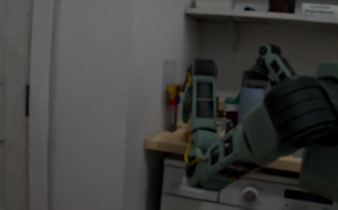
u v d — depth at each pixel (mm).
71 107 1147
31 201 1223
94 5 1084
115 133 1109
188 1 1555
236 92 1782
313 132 545
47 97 1152
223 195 1225
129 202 1185
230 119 1410
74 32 1115
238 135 682
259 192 1186
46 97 1153
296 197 1149
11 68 1209
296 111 551
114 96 1096
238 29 1746
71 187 1182
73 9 1108
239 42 1751
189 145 897
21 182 1251
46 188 1195
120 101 1092
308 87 564
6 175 1270
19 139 1231
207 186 817
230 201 1219
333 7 1419
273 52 1300
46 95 1152
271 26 1696
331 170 631
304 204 1144
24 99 1205
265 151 611
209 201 1250
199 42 1811
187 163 852
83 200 1173
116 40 1074
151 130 1307
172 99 1384
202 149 846
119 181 1123
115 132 1108
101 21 1083
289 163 1101
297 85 563
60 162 1184
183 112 1182
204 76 1013
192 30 1668
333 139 603
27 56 1183
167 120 1470
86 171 1157
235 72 1773
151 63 1231
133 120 1142
